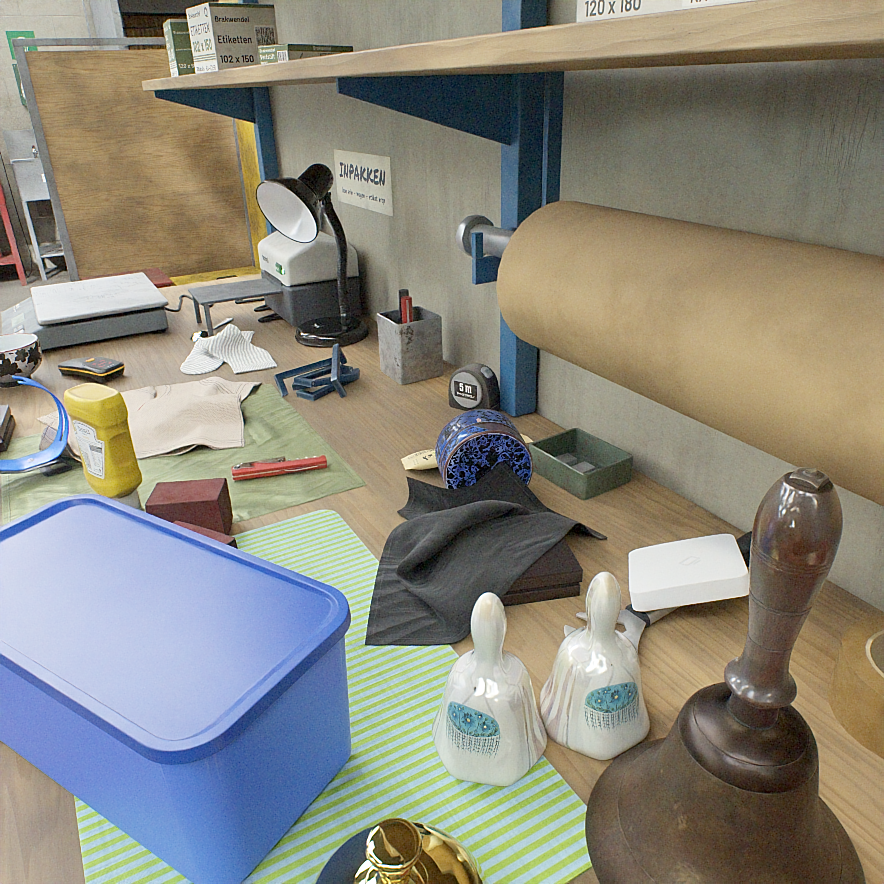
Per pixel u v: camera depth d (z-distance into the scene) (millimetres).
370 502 834
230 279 1844
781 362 446
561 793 483
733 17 327
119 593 479
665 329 523
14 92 5740
